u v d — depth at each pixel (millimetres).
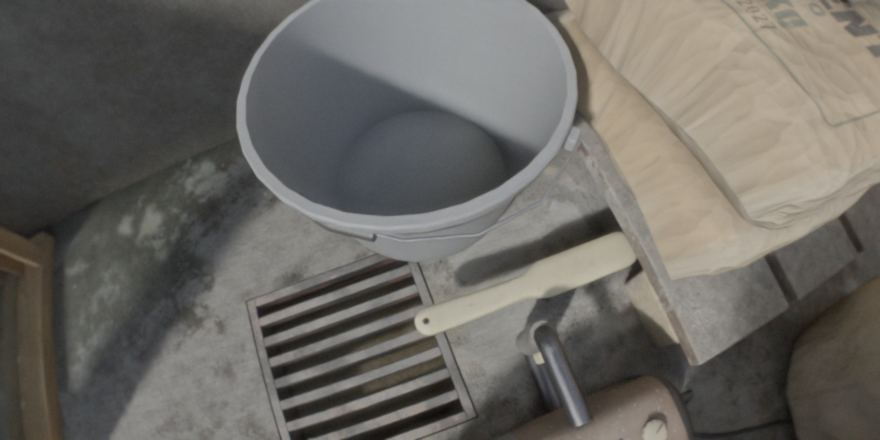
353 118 586
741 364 485
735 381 477
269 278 543
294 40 433
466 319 451
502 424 471
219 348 507
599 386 484
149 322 519
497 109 561
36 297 501
